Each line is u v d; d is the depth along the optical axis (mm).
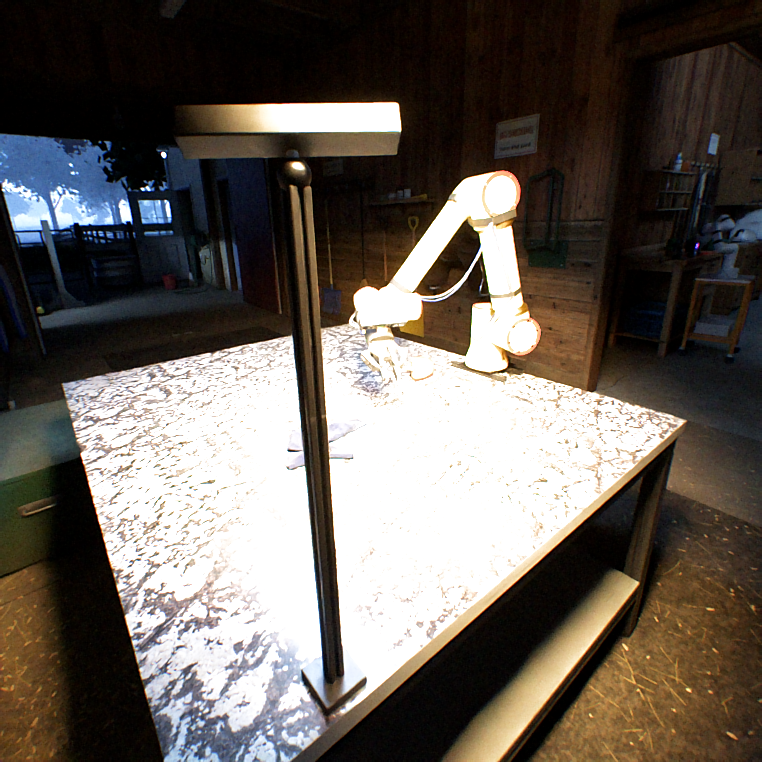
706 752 1069
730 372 3503
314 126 319
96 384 1536
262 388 1448
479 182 1158
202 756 453
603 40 2585
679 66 3865
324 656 508
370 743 909
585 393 1322
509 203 1163
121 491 911
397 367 1096
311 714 488
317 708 494
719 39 2208
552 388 1368
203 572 692
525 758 1069
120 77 4293
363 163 4558
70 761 1093
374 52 4082
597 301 2946
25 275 4312
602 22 2569
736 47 4539
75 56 4048
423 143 3855
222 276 8652
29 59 3863
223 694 512
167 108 5754
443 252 3281
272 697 507
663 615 1432
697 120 4395
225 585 666
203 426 1191
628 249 4045
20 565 1678
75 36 4015
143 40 4339
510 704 973
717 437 2524
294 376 1549
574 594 1246
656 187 3869
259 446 1075
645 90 3582
